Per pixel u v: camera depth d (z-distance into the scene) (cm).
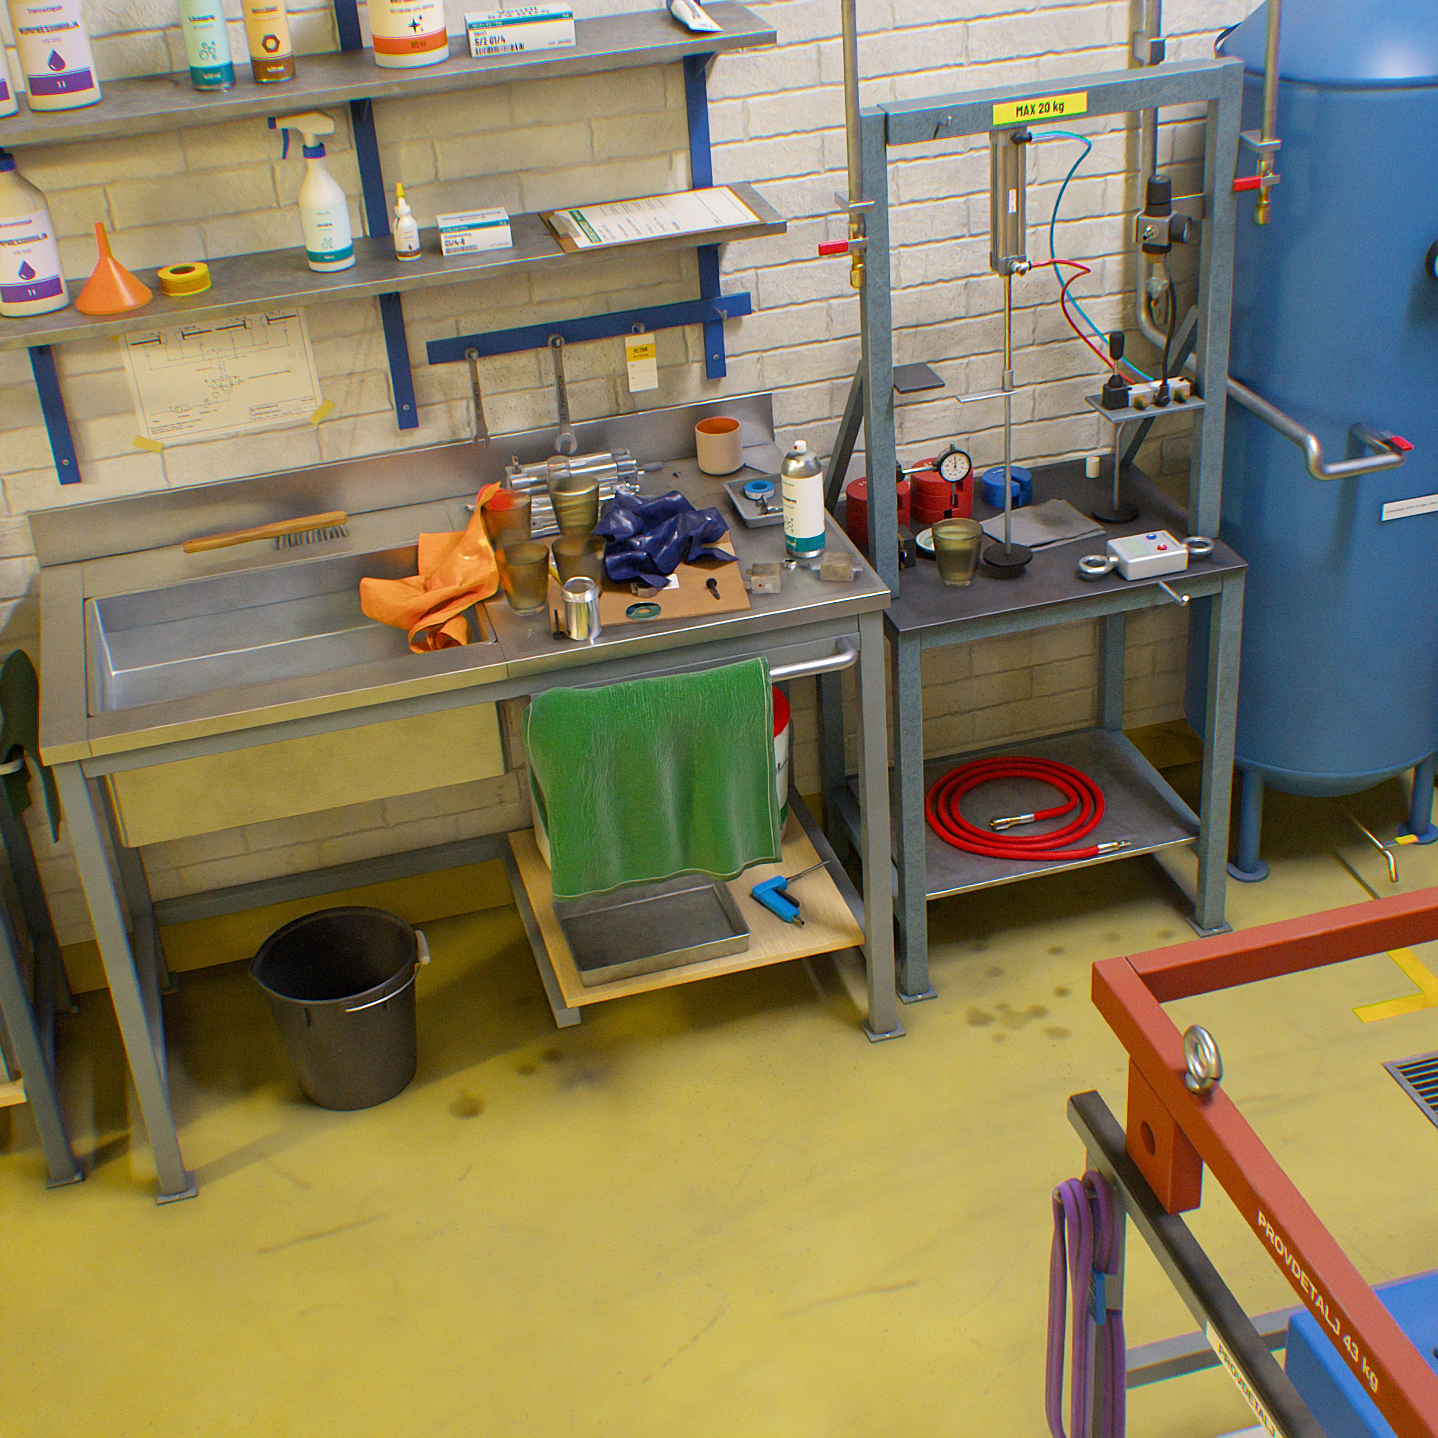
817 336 386.2
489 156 355.8
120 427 361.2
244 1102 379.2
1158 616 434.5
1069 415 407.3
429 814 412.3
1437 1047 370.0
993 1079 370.8
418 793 409.4
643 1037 387.2
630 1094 373.9
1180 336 365.6
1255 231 355.5
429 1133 368.7
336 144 348.5
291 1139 369.8
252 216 350.4
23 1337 334.0
